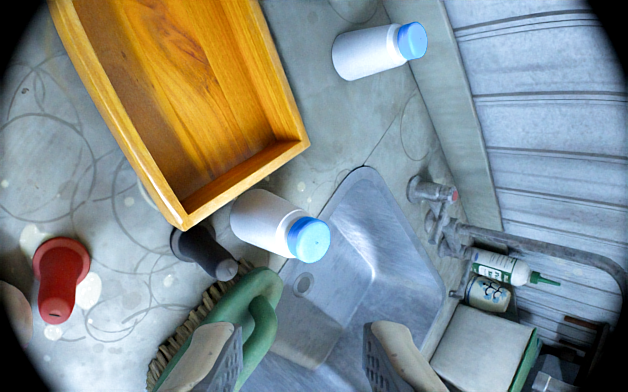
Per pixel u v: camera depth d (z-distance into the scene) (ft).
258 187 1.066
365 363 0.277
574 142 1.349
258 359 0.808
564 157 1.438
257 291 0.945
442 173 1.976
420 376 0.195
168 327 0.918
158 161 0.782
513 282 2.220
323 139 1.235
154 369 0.859
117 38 0.669
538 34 1.086
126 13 0.673
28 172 0.627
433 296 2.341
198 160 0.860
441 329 2.425
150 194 0.778
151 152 0.766
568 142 1.373
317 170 1.239
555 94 1.225
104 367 0.795
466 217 2.375
